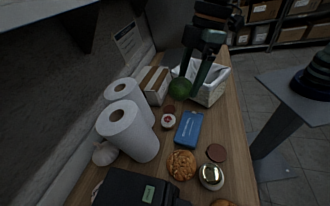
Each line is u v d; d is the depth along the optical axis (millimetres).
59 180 402
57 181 396
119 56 686
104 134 292
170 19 920
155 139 442
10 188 313
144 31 946
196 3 201
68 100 439
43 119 373
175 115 569
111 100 386
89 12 361
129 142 327
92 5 344
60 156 419
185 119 506
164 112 586
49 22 380
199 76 252
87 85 507
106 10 590
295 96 511
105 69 594
